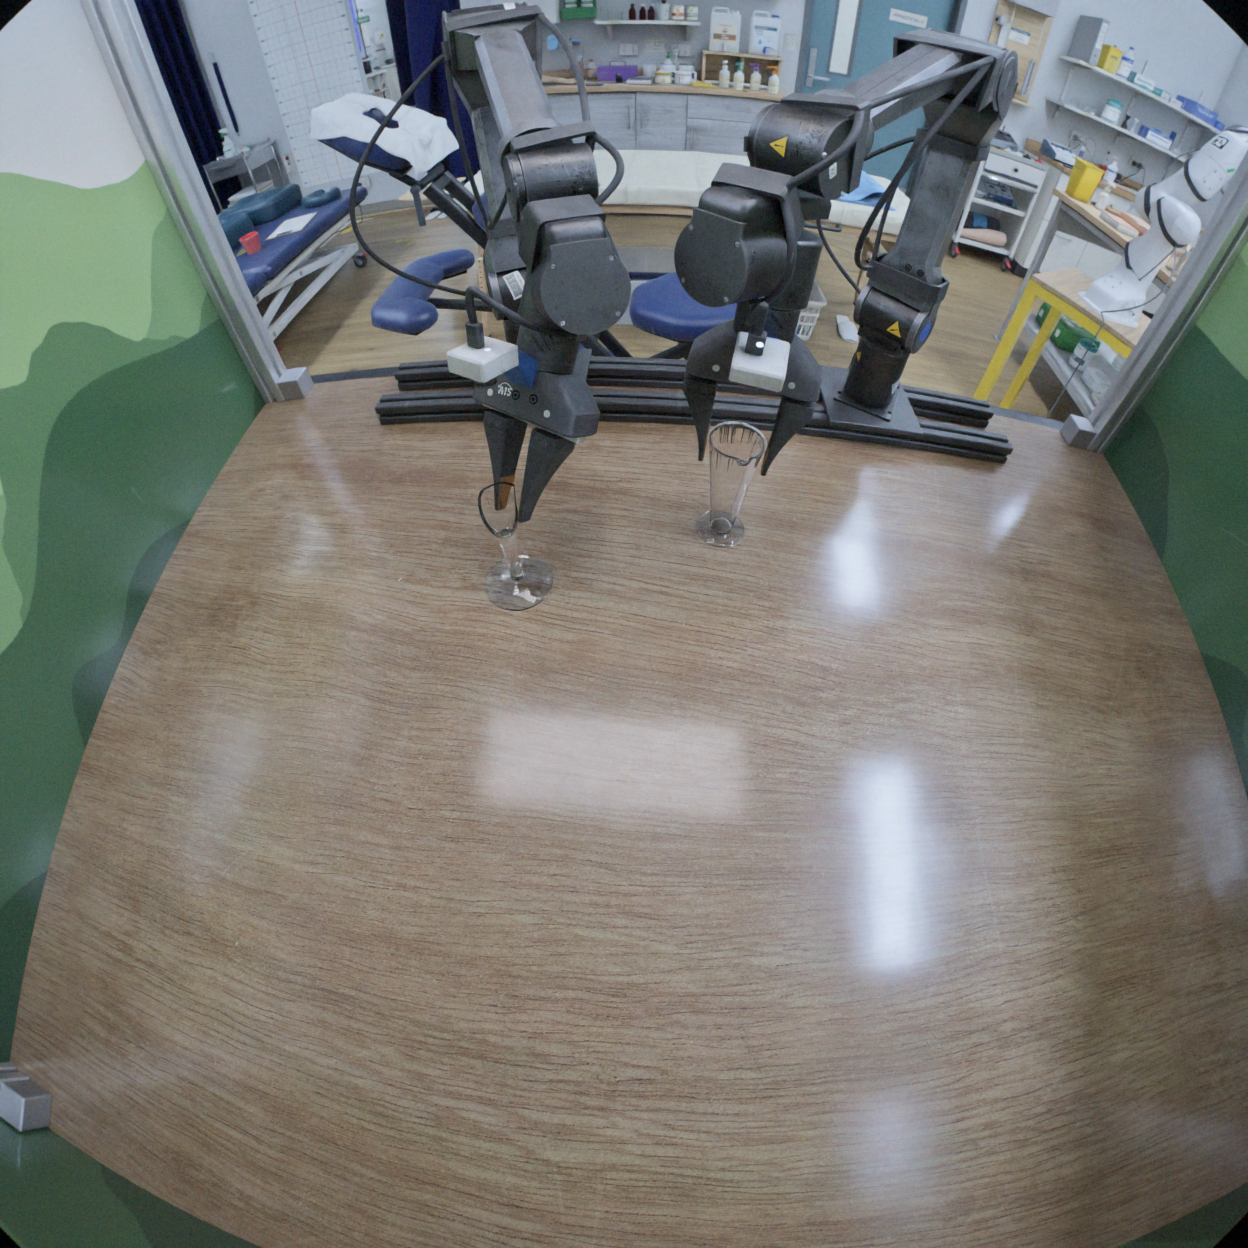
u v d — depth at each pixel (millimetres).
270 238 2219
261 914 378
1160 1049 278
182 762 444
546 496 600
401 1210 262
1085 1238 203
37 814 372
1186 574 508
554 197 304
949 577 540
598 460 628
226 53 2162
